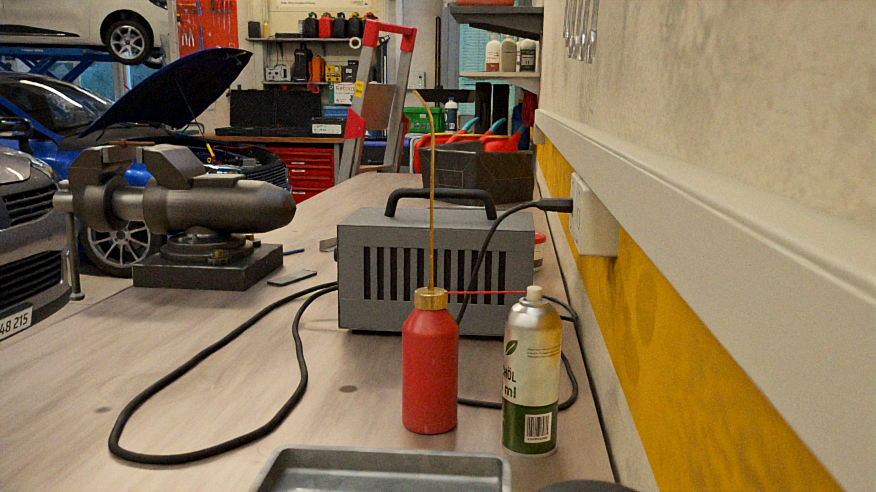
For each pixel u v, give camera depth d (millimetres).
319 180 7031
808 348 211
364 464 748
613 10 966
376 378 1014
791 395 222
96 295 4524
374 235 1151
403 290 1164
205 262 1480
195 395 948
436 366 826
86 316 1276
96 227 1539
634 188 519
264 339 1169
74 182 1519
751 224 273
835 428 192
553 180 2234
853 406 182
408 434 848
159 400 931
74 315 1280
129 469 759
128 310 1314
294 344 1148
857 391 180
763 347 247
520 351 774
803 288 216
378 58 6854
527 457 795
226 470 760
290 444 757
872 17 260
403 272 1158
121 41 9763
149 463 769
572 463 786
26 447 803
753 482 367
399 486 729
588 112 1247
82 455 787
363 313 1179
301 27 7372
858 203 266
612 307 881
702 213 332
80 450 798
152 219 1504
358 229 1151
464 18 3815
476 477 741
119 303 1357
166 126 14340
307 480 737
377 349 1131
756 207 299
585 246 852
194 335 1184
